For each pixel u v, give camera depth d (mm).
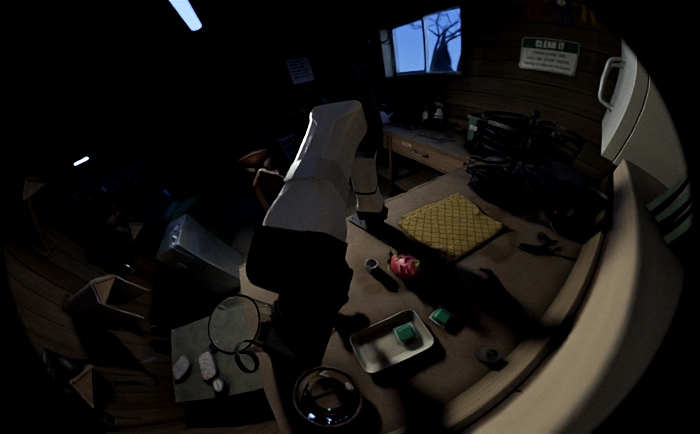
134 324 713
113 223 653
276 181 1358
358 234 564
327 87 2055
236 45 1252
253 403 676
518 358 185
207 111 1761
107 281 483
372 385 250
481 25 472
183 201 1366
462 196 594
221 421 442
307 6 808
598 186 445
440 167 1080
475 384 198
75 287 399
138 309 826
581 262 261
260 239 127
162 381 584
